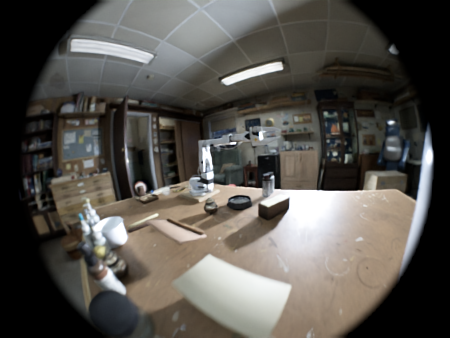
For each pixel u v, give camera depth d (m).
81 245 0.059
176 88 2.047
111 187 1.257
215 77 1.887
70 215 0.630
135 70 1.141
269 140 0.373
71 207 0.670
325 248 0.157
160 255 0.196
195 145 3.698
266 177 0.486
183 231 0.221
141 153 2.941
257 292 0.086
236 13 0.556
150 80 1.535
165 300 0.094
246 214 0.373
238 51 1.196
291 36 0.774
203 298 0.082
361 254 0.092
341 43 0.526
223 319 0.055
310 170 2.034
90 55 0.413
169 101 2.581
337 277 0.084
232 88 2.359
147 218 0.342
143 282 0.117
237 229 0.297
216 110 3.569
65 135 0.810
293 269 0.140
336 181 1.767
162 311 0.073
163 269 0.159
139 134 3.112
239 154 2.869
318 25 0.448
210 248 0.230
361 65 0.665
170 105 2.821
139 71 1.200
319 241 0.183
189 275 0.116
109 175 1.243
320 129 2.087
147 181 3.006
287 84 2.061
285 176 2.347
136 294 0.087
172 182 3.799
